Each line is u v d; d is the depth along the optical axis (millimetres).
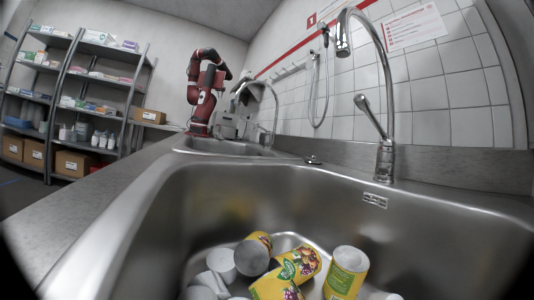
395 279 141
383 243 194
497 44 114
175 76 1689
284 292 131
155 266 77
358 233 246
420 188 203
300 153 689
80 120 906
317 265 215
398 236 177
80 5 840
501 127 114
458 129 200
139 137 1409
